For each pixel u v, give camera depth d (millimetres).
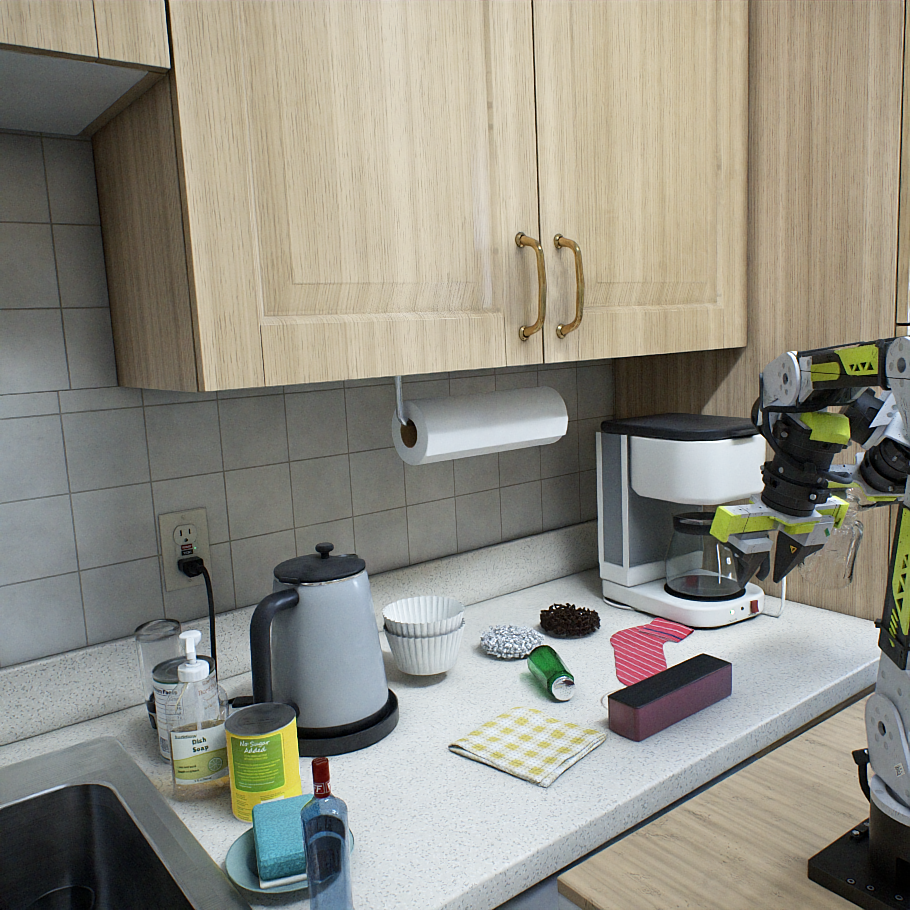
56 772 1006
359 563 1065
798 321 1417
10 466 1072
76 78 858
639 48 1260
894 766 690
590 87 1207
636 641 1331
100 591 1154
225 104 882
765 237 1446
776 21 1381
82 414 1120
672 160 1329
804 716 1112
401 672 1259
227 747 889
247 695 1204
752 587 1452
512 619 1466
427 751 1018
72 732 1115
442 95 1050
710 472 1326
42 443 1093
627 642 1329
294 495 1323
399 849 827
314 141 949
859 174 1306
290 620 1025
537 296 1176
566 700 1139
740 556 894
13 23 757
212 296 891
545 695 1157
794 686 1148
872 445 987
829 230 1355
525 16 1119
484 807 893
